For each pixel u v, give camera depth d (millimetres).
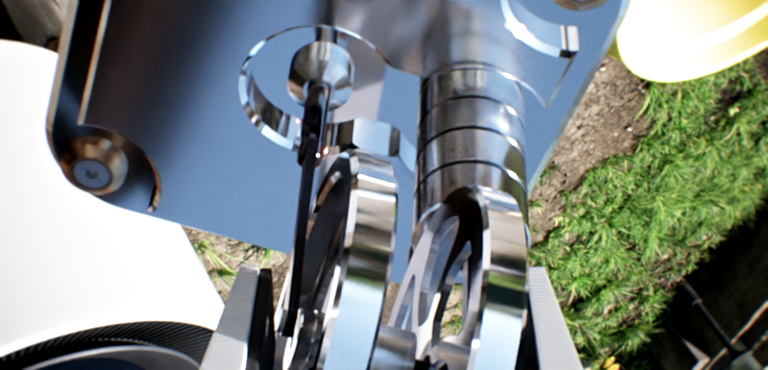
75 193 650
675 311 3967
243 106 271
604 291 3534
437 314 219
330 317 187
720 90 3008
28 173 645
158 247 663
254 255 2542
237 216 291
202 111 272
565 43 261
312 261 243
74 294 604
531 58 259
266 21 257
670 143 3065
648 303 3760
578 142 2855
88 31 267
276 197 287
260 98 276
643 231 3349
